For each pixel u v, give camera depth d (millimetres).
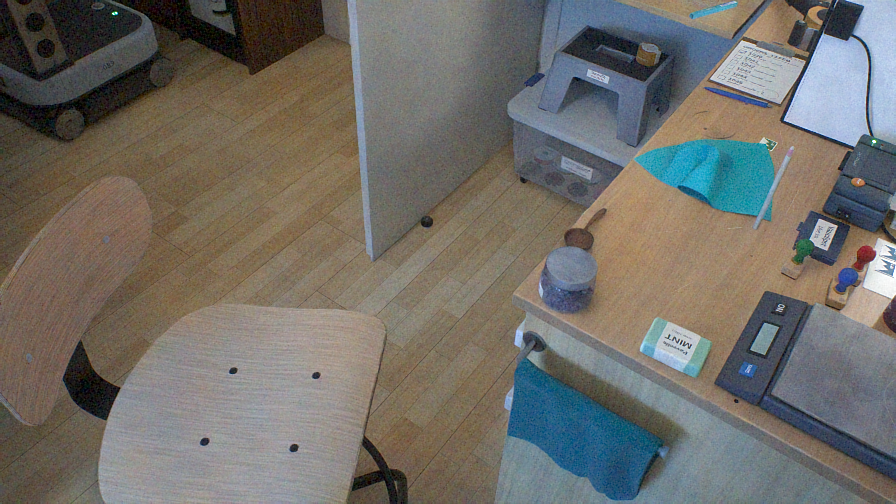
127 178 1045
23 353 888
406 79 1937
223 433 1099
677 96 2363
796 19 1698
